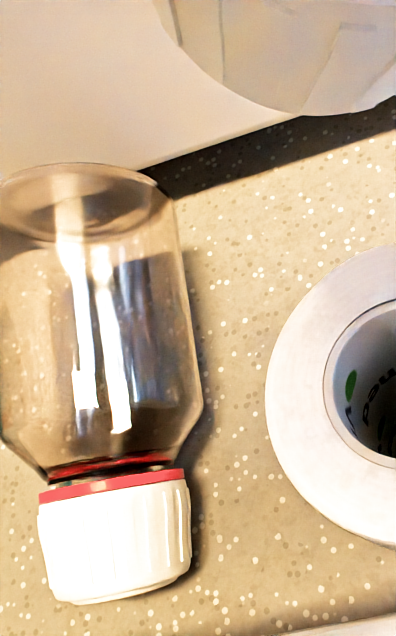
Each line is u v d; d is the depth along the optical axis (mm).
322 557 151
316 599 148
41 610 166
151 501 137
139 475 137
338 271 92
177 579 159
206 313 187
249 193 199
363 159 191
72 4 136
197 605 155
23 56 145
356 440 82
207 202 202
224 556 158
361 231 182
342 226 185
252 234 193
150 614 158
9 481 184
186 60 153
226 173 205
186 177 209
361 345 92
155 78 157
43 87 154
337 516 79
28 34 141
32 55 146
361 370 98
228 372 177
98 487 133
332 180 192
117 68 152
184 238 200
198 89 162
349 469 80
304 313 91
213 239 196
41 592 168
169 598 158
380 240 179
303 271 183
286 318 178
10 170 178
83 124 167
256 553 156
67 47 145
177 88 161
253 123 176
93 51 147
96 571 131
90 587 130
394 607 142
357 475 80
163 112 167
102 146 175
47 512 136
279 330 177
